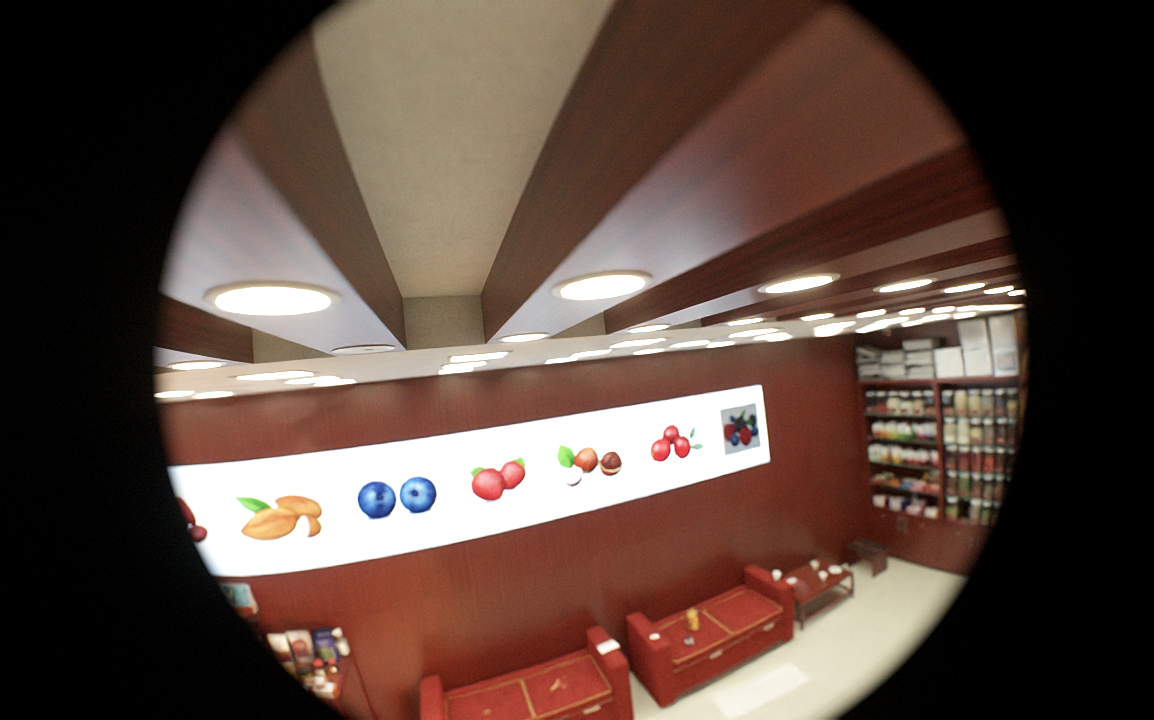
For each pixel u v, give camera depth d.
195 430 2.118
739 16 0.139
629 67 0.224
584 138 0.299
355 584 2.417
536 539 2.915
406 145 0.364
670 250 0.373
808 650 2.968
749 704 2.516
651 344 2.018
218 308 0.339
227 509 2.153
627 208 0.263
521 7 0.229
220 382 1.194
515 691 2.510
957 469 3.635
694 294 0.767
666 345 2.323
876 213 0.421
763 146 0.196
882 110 0.162
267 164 0.164
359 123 0.317
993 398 3.086
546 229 0.416
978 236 0.398
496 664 2.707
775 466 3.876
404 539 2.570
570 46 0.270
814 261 0.511
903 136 0.185
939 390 3.592
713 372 3.674
